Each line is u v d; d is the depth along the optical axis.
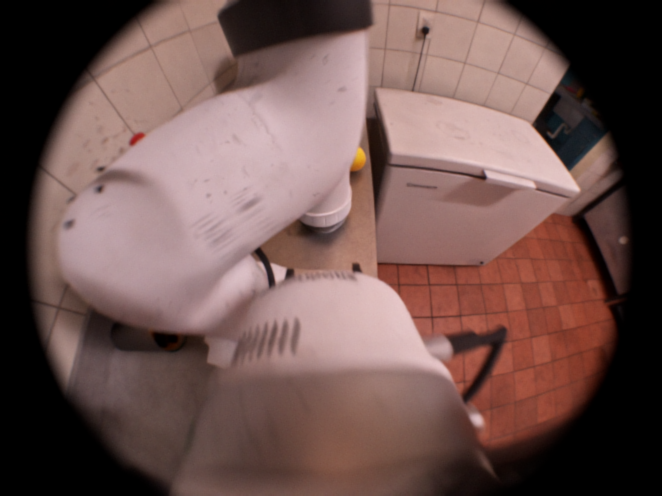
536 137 0.636
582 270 1.142
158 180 0.053
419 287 1.212
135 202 0.051
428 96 0.738
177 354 0.286
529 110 0.738
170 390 0.255
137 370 0.266
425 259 1.168
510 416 0.771
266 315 0.068
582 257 1.199
